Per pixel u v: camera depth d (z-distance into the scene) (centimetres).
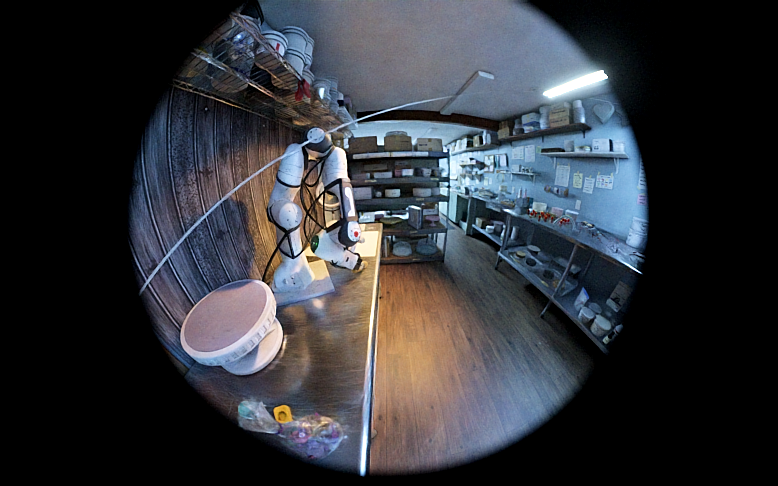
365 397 20.6
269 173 69.7
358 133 339.3
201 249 29.6
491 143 237.4
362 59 86.9
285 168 49.2
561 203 126.6
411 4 35.1
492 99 138.0
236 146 44.1
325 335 37.8
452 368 76.1
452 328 113.1
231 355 14.9
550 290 92.3
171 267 17.5
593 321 42.4
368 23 49.5
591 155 70.5
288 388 19.3
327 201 164.3
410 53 80.8
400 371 79.7
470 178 379.8
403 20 47.6
